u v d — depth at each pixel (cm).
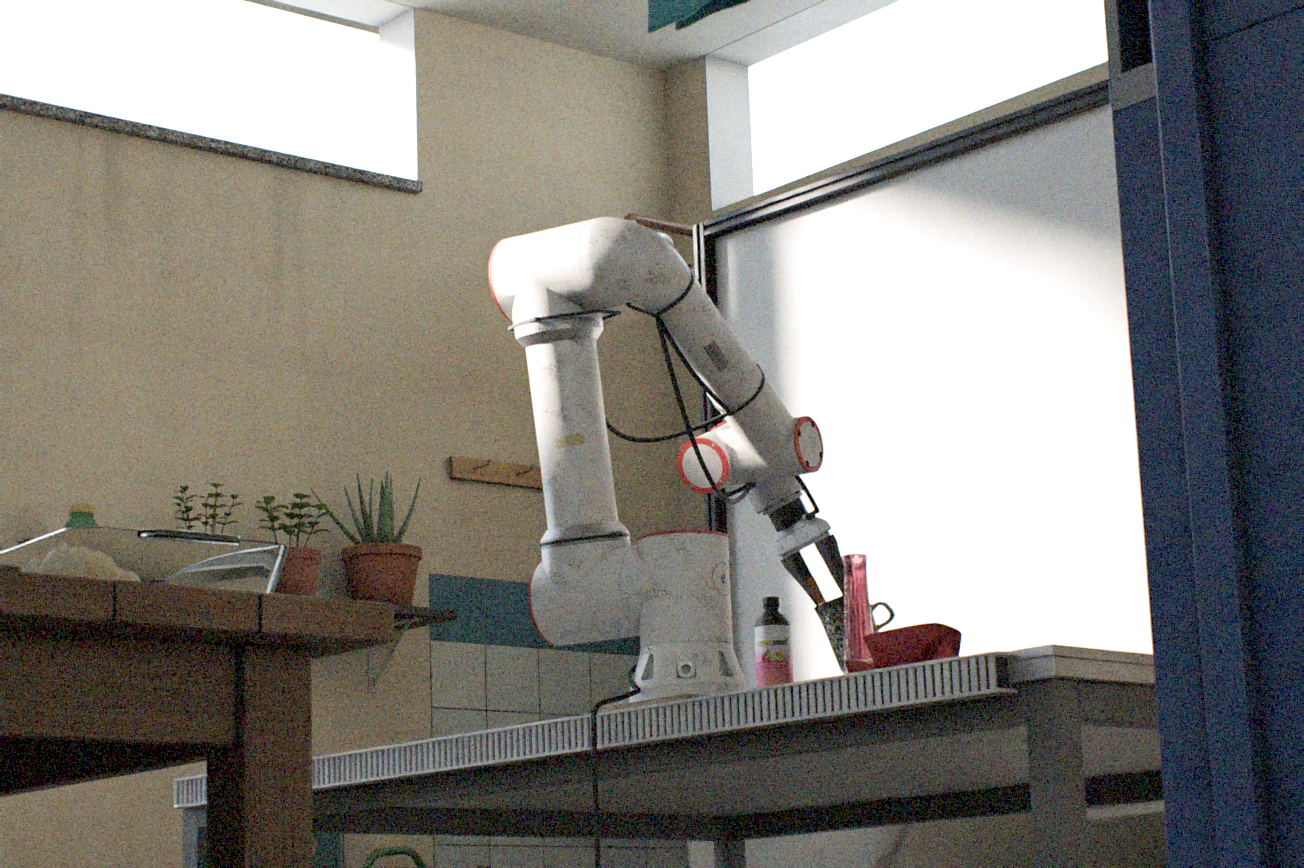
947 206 443.9
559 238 327.5
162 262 531.1
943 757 356.5
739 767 361.4
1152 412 139.5
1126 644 404.8
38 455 504.9
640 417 607.6
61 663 215.8
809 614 457.7
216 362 535.0
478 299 582.7
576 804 419.9
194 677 223.7
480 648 565.0
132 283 525.6
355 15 589.8
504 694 566.9
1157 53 140.5
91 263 520.3
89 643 217.8
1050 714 267.3
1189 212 137.6
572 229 327.5
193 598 216.6
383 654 548.5
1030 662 268.8
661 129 629.1
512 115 599.2
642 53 619.6
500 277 330.9
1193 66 138.5
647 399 610.0
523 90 602.7
